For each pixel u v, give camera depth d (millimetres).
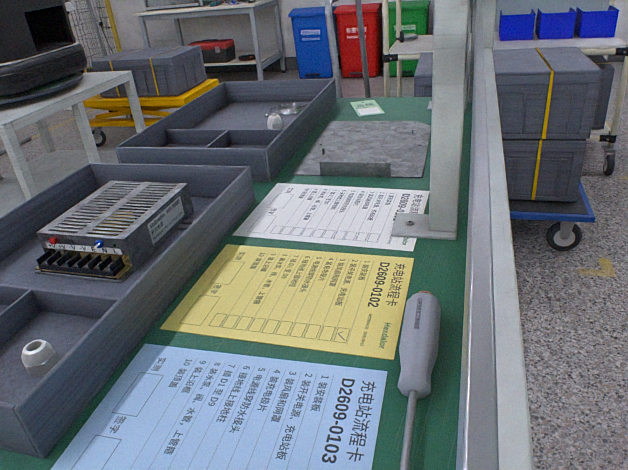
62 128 4092
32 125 4272
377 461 320
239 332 442
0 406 323
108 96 3370
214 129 865
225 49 4629
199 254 535
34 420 333
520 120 1764
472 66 932
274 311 463
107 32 5190
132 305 429
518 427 216
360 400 364
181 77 3244
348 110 993
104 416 372
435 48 460
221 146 835
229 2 4386
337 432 342
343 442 334
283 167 766
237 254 556
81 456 343
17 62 2122
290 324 445
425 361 361
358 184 688
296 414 358
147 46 4722
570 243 1881
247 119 989
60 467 336
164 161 755
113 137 3733
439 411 349
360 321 440
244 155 711
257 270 525
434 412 349
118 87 3322
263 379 391
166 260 475
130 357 427
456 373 378
